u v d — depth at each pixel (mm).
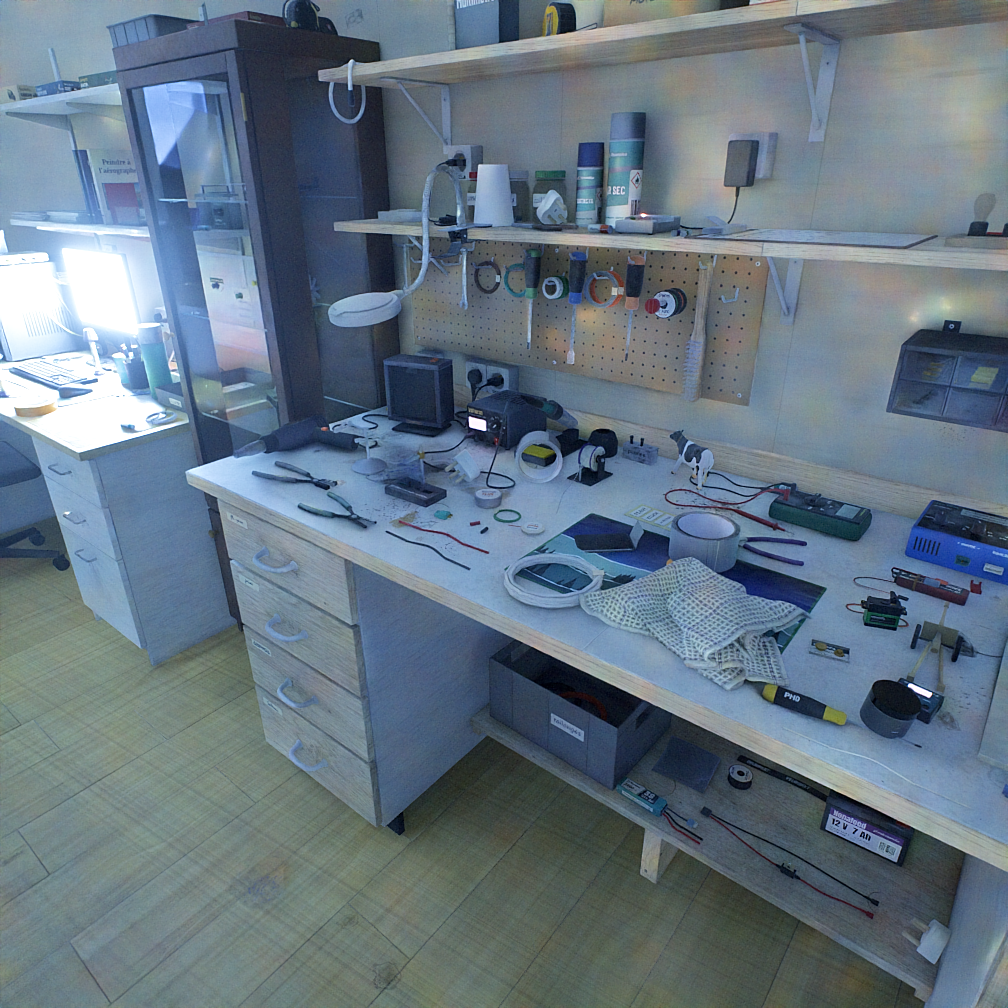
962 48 1011
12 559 2867
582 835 1645
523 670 1793
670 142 1315
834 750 752
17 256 2714
